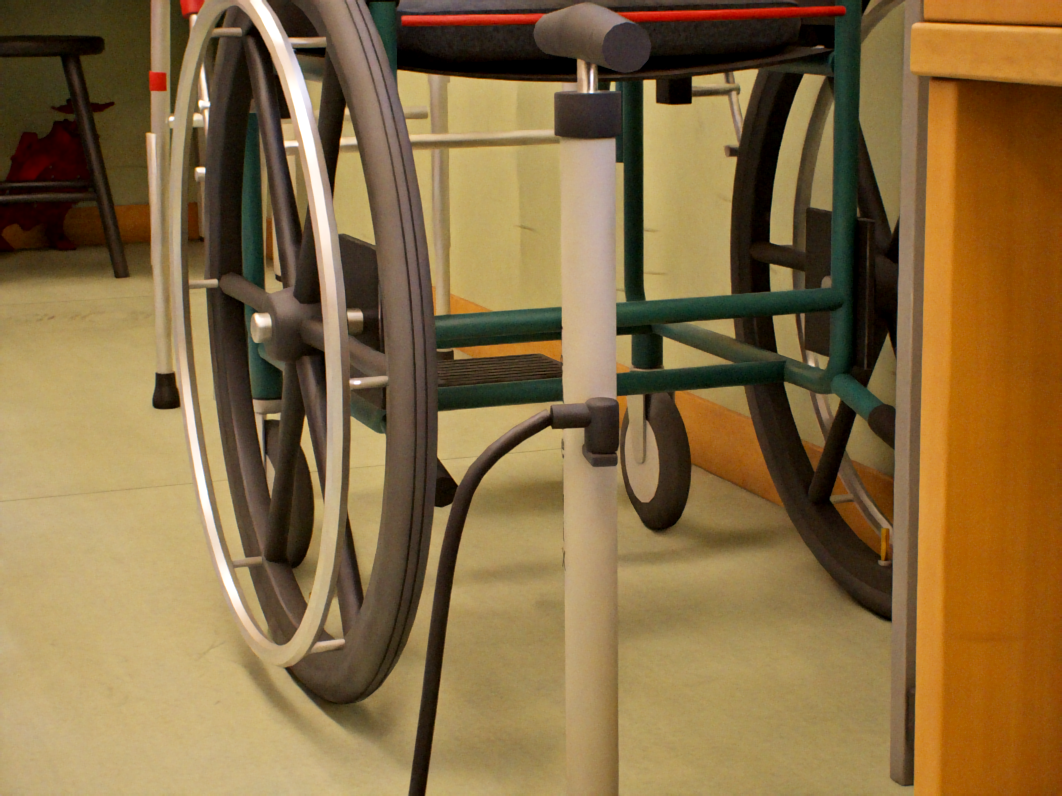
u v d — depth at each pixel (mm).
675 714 1784
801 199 2223
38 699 1842
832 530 2109
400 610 1604
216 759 1697
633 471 2374
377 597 1607
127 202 4811
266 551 1952
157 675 1898
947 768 1097
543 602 2097
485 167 3293
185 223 2004
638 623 2028
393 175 1526
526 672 1892
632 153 2334
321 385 1776
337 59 1602
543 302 3112
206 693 1850
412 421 1527
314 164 1551
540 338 2270
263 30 1631
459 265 3442
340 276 1537
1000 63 978
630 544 2301
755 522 2385
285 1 1787
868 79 2212
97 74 4740
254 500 2001
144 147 4803
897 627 1612
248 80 1930
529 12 1823
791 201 2386
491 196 3279
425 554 1580
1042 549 1094
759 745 1713
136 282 4230
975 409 1066
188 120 1943
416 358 1519
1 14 4650
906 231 1554
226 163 1991
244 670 1908
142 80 4776
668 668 1899
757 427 2225
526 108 3113
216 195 2011
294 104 1572
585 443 1311
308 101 1576
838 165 1910
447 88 3427
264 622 2045
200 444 2010
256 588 1967
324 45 1629
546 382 1957
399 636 1628
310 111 1572
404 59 1816
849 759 1682
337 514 1573
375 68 1560
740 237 2235
